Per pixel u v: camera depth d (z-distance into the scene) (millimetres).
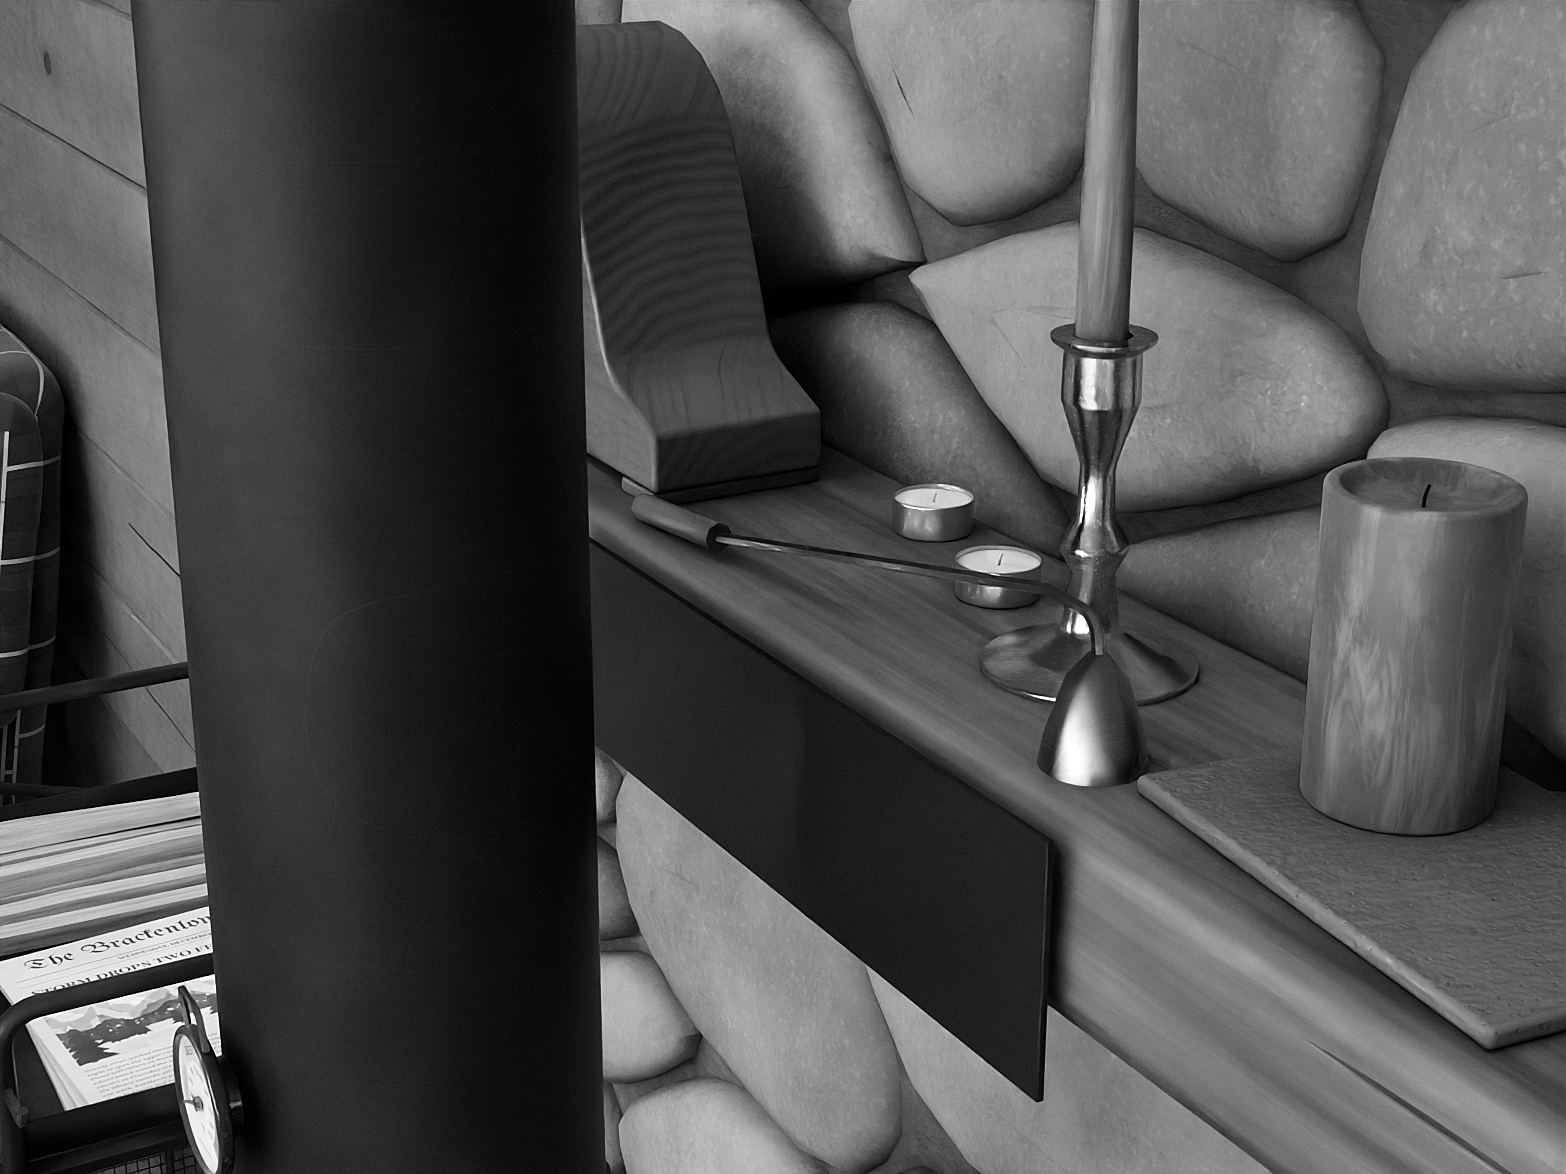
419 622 863
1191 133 1041
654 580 1126
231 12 794
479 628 874
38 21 2968
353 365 829
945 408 1240
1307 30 975
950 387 1242
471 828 897
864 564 1030
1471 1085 722
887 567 1016
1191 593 1088
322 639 863
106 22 2702
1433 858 834
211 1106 948
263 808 896
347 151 804
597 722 1206
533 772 909
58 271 3093
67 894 2244
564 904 941
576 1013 963
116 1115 1903
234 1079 955
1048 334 1139
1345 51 965
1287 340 1010
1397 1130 747
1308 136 984
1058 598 921
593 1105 992
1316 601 855
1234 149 1019
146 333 2774
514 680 890
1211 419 1047
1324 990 774
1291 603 1028
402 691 871
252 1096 951
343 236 814
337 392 832
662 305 1245
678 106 1261
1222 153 1026
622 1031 1723
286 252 817
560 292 870
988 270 1178
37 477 3006
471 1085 932
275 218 813
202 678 902
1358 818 853
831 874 1019
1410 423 969
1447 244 919
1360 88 966
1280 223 1011
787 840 1048
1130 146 938
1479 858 834
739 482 1230
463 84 811
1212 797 879
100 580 3178
